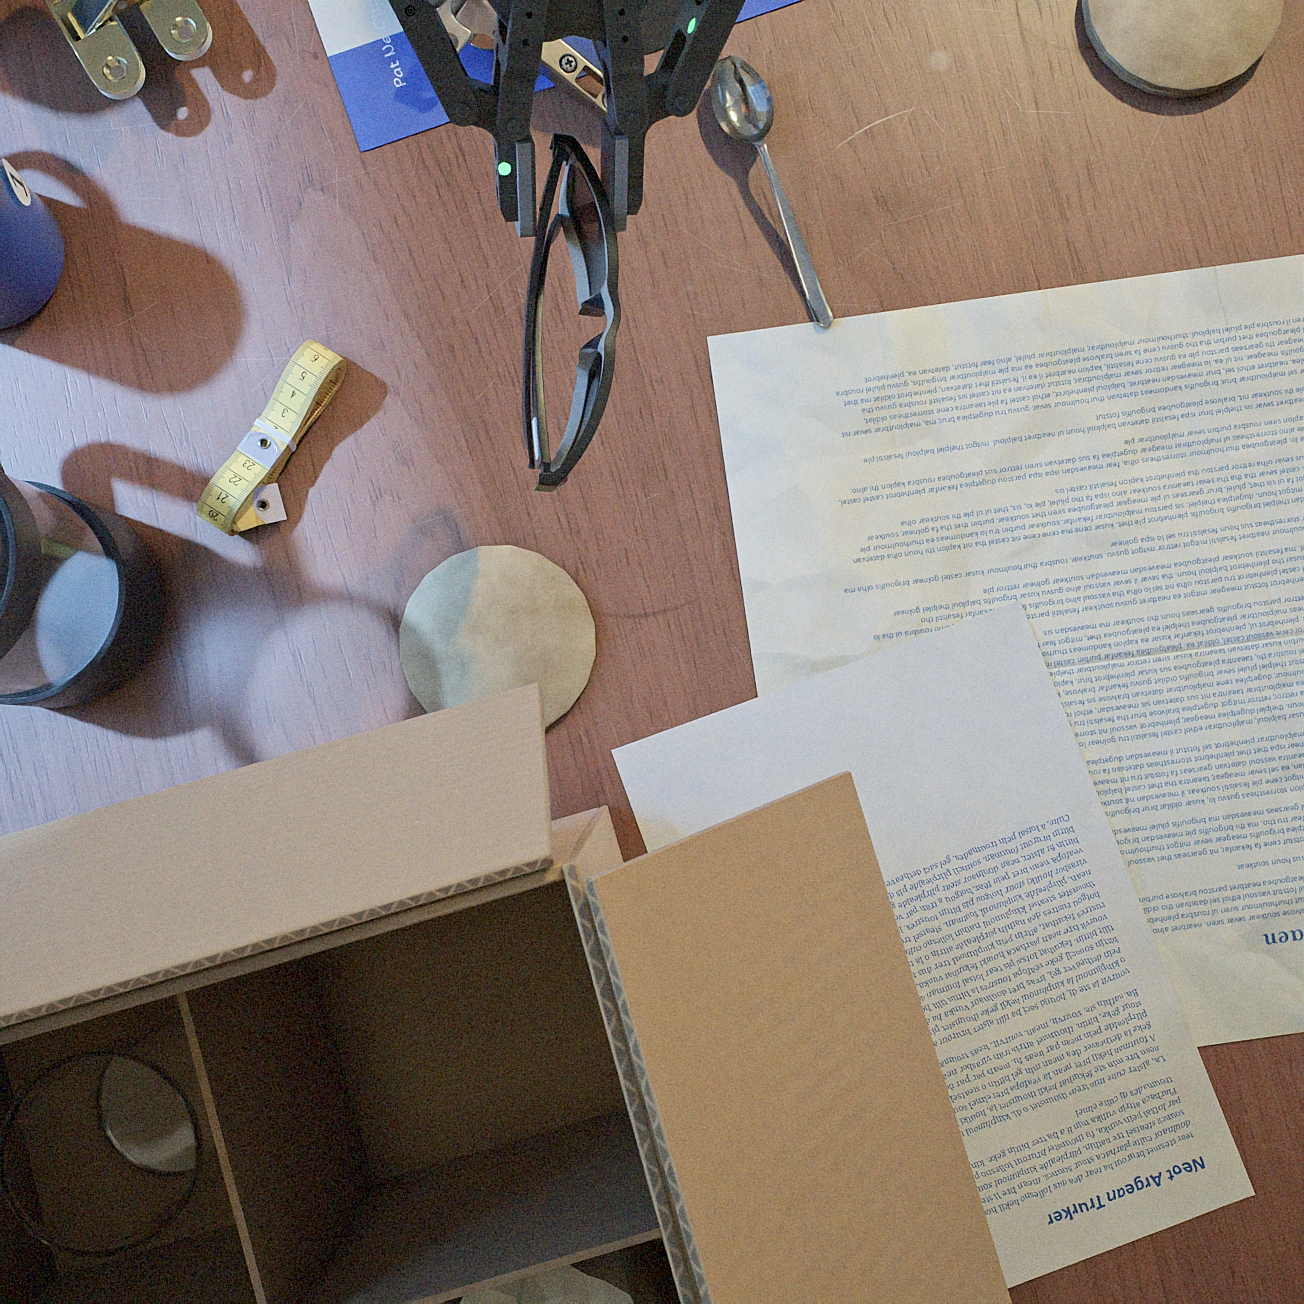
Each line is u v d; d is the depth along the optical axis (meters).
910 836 0.617
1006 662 0.623
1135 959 0.614
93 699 0.613
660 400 0.631
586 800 0.619
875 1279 0.365
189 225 0.636
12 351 0.631
